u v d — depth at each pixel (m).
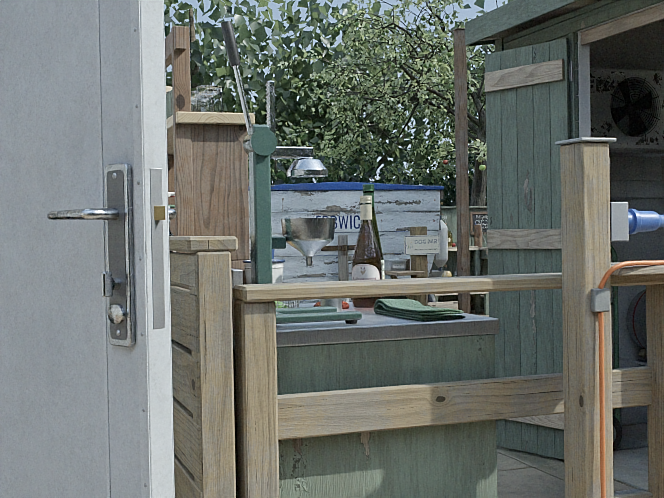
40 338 1.691
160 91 1.483
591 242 2.002
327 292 1.901
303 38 27.755
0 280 1.787
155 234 1.475
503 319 4.685
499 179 4.680
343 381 2.032
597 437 2.013
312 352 2.008
